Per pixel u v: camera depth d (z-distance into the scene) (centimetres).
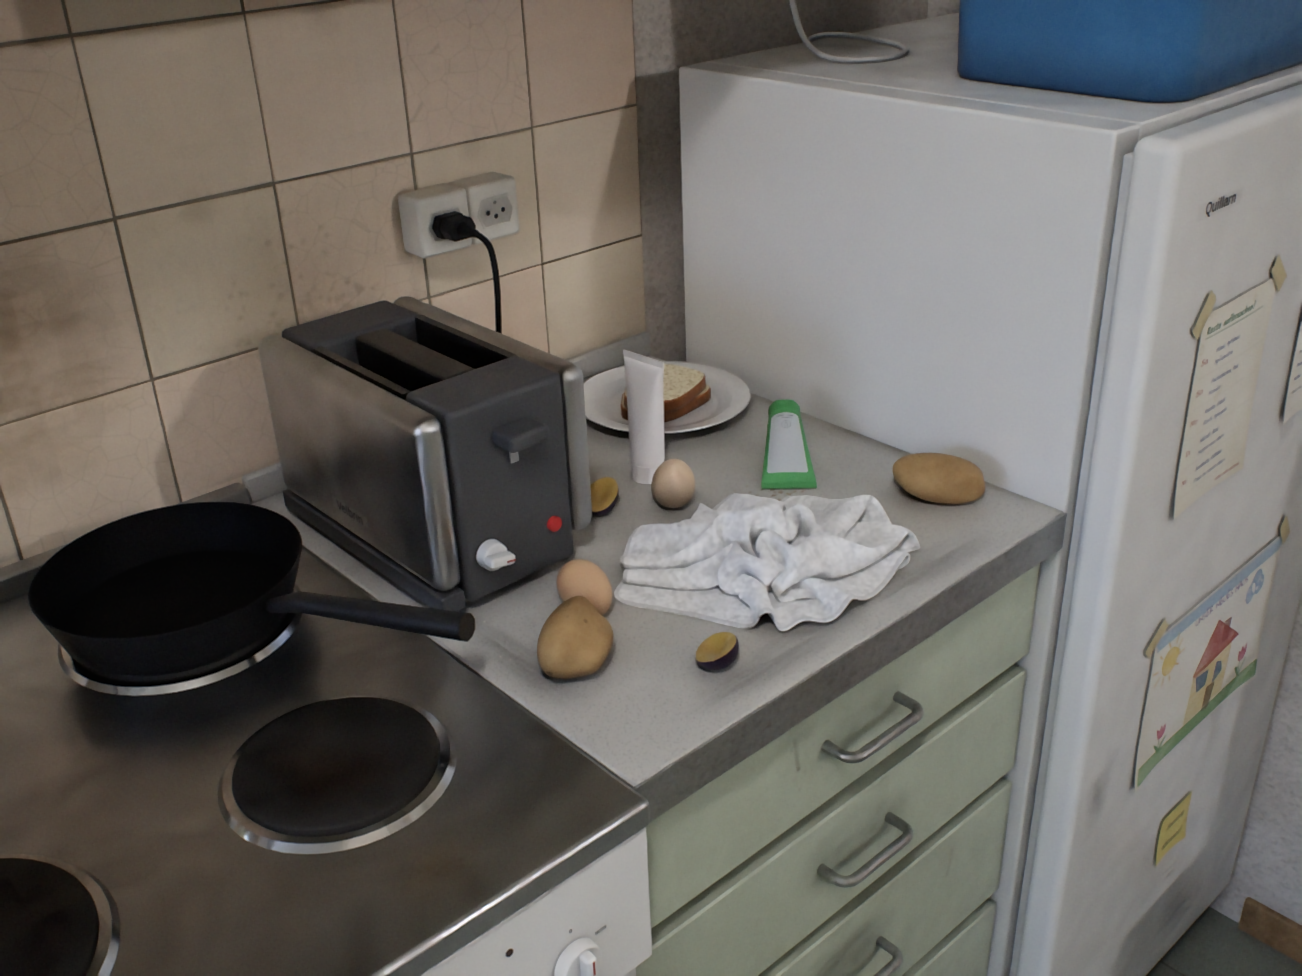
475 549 104.6
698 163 140.3
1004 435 121.5
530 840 83.1
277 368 113.1
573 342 149.9
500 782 88.2
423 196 125.5
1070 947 145.4
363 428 103.9
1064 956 145.0
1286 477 142.5
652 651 101.6
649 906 91.0
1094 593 119.9
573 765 89.6
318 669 101.1
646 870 89.2
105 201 108.1
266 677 100.3
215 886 80.4
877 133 120.5
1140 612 125.8
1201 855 170.0
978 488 119.6
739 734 93.8
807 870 111.7
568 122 138.7
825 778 108.5
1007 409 120.2
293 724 93.1
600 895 86.5
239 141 114.4
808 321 135.9
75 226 107.3
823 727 105.4
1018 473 121.8
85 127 105.0
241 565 112.7
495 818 85.0
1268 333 124.6
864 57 134.7
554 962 85.4
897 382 129.4
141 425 117.0
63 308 108.7
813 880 113.1
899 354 127.9
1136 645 128.0
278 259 120.8
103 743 93.7
